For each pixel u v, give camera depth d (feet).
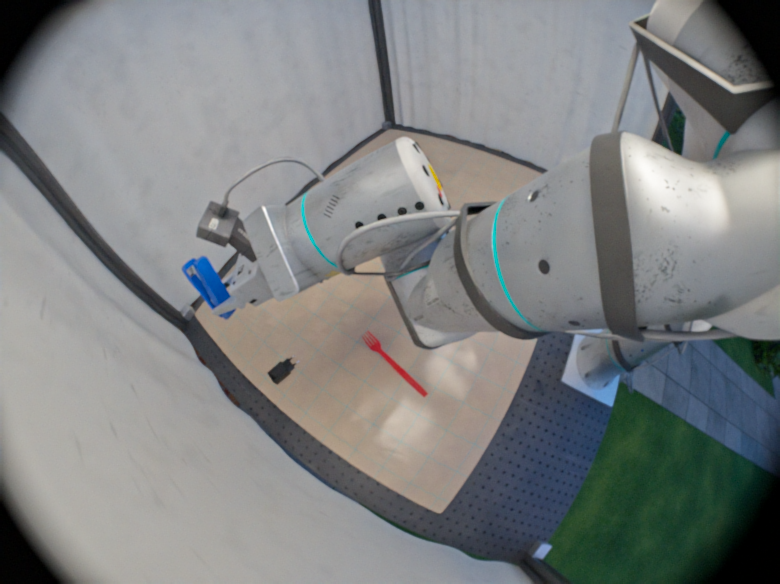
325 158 3.376
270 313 2.332
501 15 1.558
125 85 0.725
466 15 1.790
